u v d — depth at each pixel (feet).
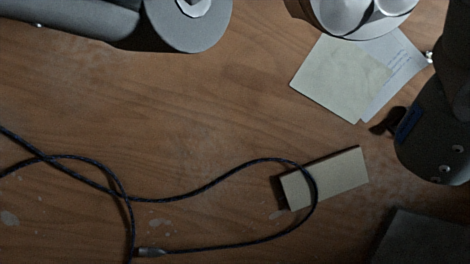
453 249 1.859
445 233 1.817
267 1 1.378
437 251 1.845
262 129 1.533
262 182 1.611
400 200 1.759
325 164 1.598
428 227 1.787
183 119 1.465
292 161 1.572
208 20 0.242
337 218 1.733
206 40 0.244
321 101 1.531
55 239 1.534
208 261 1.690
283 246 1.732
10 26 1.265
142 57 1.367
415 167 0.360
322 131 1.581
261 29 1.406
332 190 1.644
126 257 1.614
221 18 0.250
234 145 1.535
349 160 1.611
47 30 1.288
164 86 1.412
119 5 0.203
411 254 1.822
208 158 1.534
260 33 1.410
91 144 1.436
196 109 1.461
